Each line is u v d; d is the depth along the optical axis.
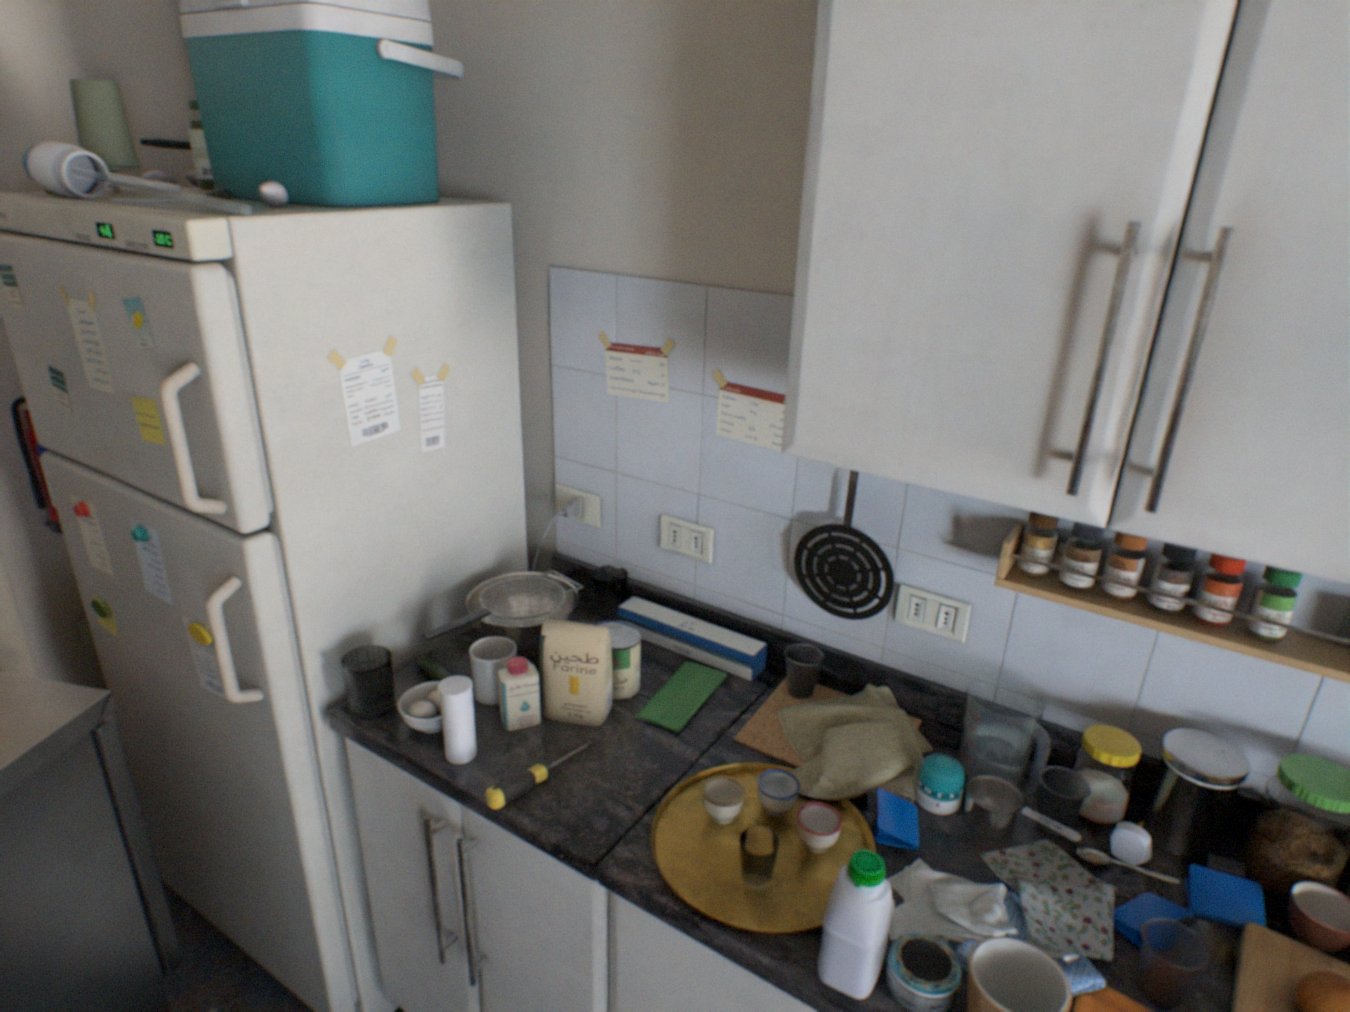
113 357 1.365
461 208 1.515
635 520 1.777
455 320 1.565
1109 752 1.239
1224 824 1.210
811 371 1.063
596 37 1.481
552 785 1.331
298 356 1.317
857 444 1.059
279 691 1.437
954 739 1.460
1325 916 1.108
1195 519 0.875
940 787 1.272
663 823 1.257
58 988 1.486
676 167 1.475
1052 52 0.817
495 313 1.645
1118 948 1.083
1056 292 0.881
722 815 1.237
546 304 1.736
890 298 0.979
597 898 1.251
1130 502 0.906
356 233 1.350
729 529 1.648
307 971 1.744
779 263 1.424
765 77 1.339
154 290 1.228
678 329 1.568
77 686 1.536
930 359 0.975
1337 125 0.720
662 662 1.655
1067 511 0.946
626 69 1.469
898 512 1.438
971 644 1.440
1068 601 1.231
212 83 1.437
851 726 1.427
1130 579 1.202
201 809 1.790
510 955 1.441
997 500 0.988
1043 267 0.880
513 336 1.701
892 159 0.929
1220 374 0.823
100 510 1.589
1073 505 0.938
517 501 1.832
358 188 1.400
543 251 1.697
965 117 0.876
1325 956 1.053
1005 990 0.979
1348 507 0.800
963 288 0.931
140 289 1.249
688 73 1.408
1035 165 0.855
